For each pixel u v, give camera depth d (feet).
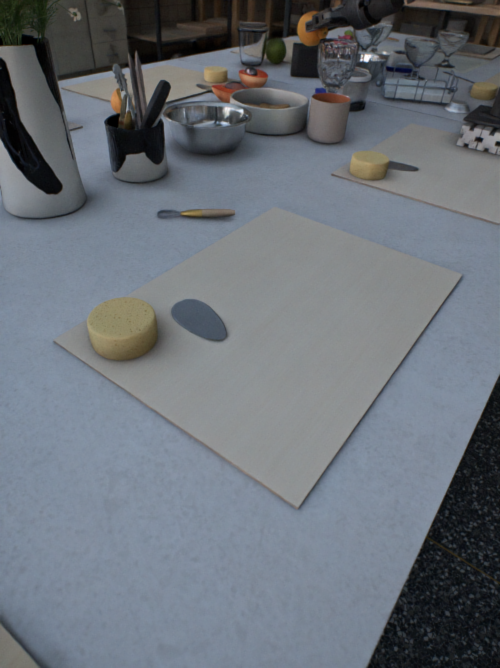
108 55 14.458
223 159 2.828
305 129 3.345
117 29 14.391
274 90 3.498
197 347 1.513
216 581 0.980
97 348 1.442
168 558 1.012
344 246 2.056
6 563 0.989
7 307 1.649
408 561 1.029
